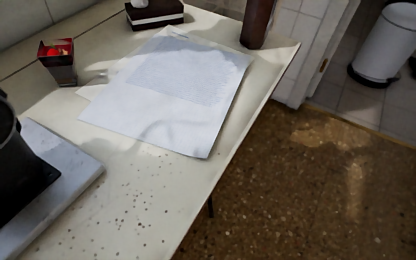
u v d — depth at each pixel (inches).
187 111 17.41
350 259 41.19
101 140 15.53
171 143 15.70
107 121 16.42
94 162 13.84
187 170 14.69
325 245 42.29
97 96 17.70
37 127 15.01
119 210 12.97
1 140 9.62
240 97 18.75
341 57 76.97
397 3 60.51
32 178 12.29
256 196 46.88
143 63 20.29
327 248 42.01
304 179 49.80
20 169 11.46
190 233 41.97
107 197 13.35
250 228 43.18
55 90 17.87
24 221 11.68
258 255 40.60
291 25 49.65
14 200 12.08
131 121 16.54
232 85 19.16
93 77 18.97
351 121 60.40
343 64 74.77
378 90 68.49
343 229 44.18
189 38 23.00
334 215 45.65
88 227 12.34
